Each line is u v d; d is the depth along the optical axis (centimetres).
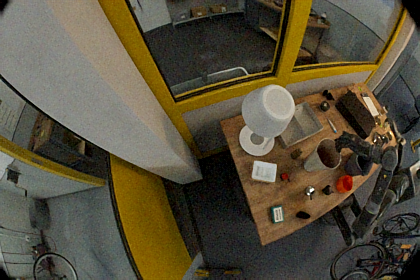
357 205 72.8
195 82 106.2
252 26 245.8
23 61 9.4
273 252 106.4
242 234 120.5
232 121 81.1
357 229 27.5
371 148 26.2
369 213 23.8
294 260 96.9
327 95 77.9
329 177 59.1
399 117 117.9
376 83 84.5
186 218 134.7
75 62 17.7
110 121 35.8
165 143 57.3
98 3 19.9
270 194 62.5
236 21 287.3
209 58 227.5
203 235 125.4
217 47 239.8
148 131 46.0
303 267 90.0
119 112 34.2
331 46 135.5
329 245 92.6
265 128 45.9
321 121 72.4
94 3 18.2
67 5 9.8
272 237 53.7
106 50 25.5
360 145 30.3
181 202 142.3
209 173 150.9
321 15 117.7
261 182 65.6
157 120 55.5
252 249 112.0
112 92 27.9
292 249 103.2
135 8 245.9
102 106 30.1
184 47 255.4
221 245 118.7
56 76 17.4
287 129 73.8
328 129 69.6
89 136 37.7
